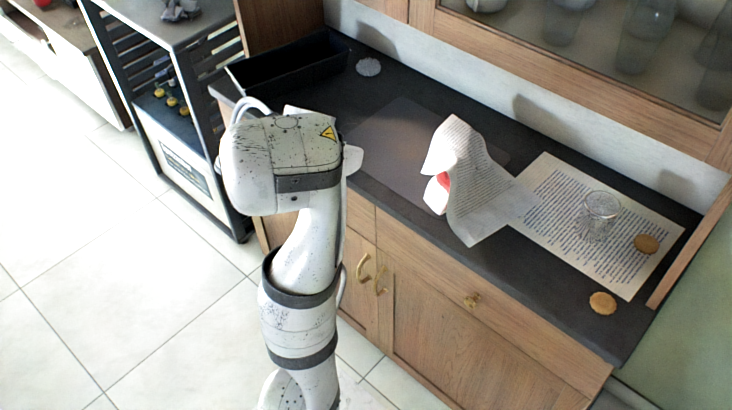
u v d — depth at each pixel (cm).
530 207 119.7
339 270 64.0
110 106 245.4
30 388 184.8
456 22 92.8
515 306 111.9
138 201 237.5
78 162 253.7
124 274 213.4
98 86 238.1
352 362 188.2
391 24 148.6
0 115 276.5
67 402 181.4
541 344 113.5
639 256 110.9
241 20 144.2
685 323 141.0
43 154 257.6
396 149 131.9
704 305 133.5
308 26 163.6
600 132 123.1
